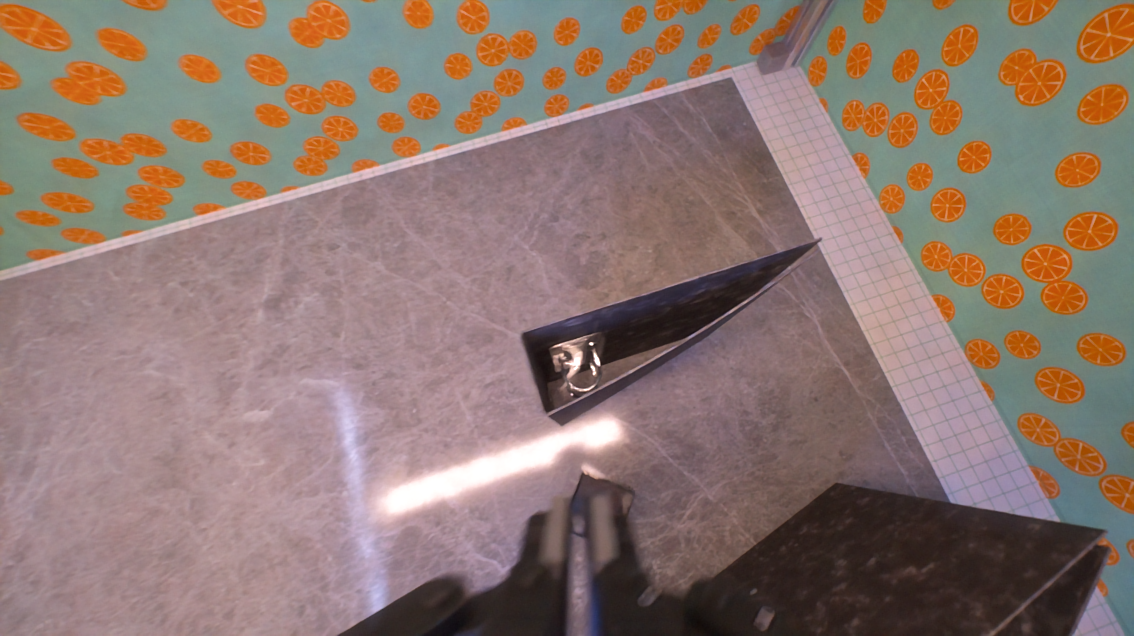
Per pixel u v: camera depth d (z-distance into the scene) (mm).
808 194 725
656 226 710
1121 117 418
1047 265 514
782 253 356
